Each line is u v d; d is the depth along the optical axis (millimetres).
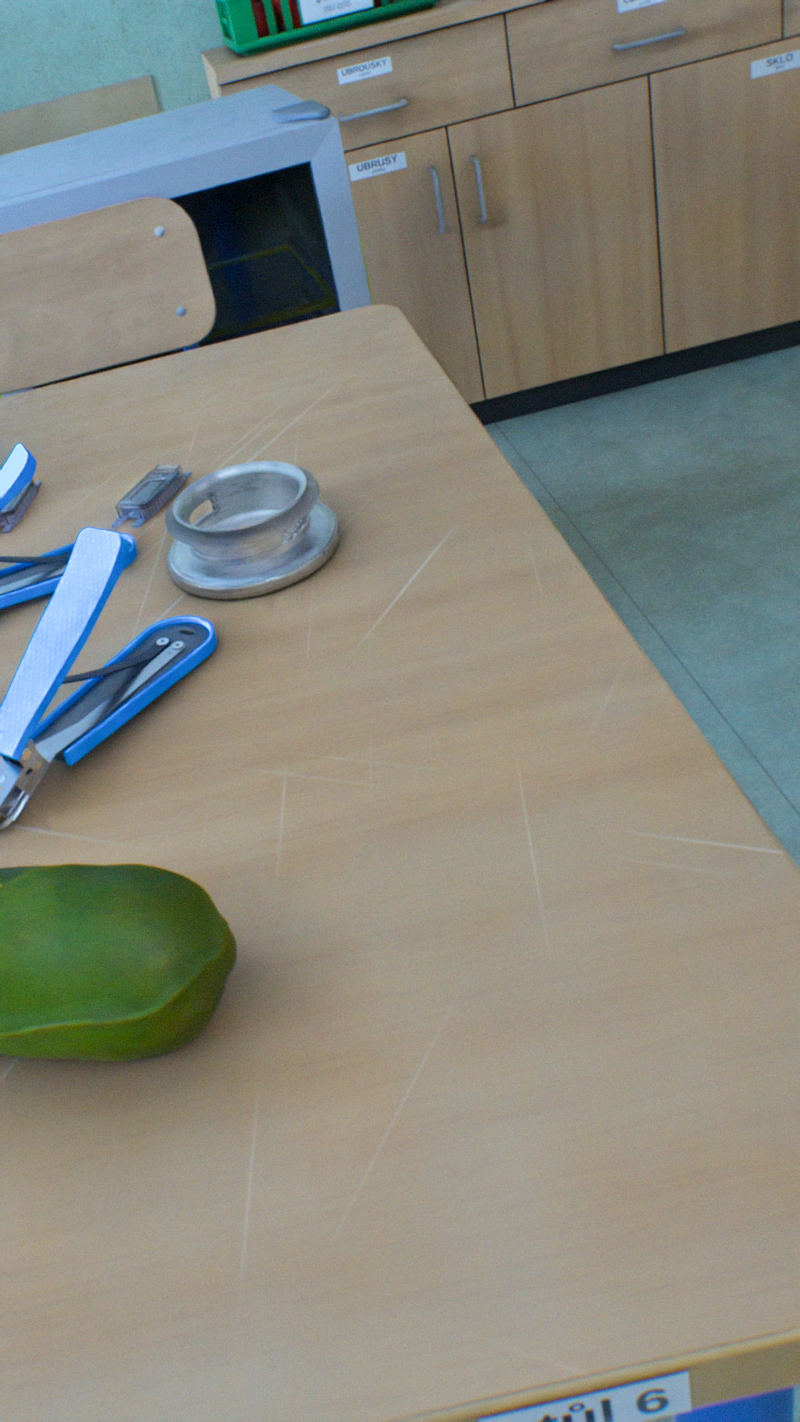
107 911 335
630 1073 315
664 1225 279
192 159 1270
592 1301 268
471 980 353
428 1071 329
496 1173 299
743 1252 270
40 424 885
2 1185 328
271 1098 333
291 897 400
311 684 507
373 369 827
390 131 2065
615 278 2246
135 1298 292
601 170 2142
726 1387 260
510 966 354
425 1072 329
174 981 326
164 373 924
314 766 458
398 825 419
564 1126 306
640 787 408
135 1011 323
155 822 450
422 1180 302
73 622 484
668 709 440
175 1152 325
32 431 875
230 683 522
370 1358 268
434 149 2089
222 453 755
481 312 2248
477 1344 266
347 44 1973
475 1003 346
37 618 616
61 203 1268
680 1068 313
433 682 488
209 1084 342
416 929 375
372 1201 300
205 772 470
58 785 485
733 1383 260
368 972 364
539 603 522
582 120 2094
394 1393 261
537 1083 319
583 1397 255
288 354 897
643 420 2275
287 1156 316
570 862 385
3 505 604
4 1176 331
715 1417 362
